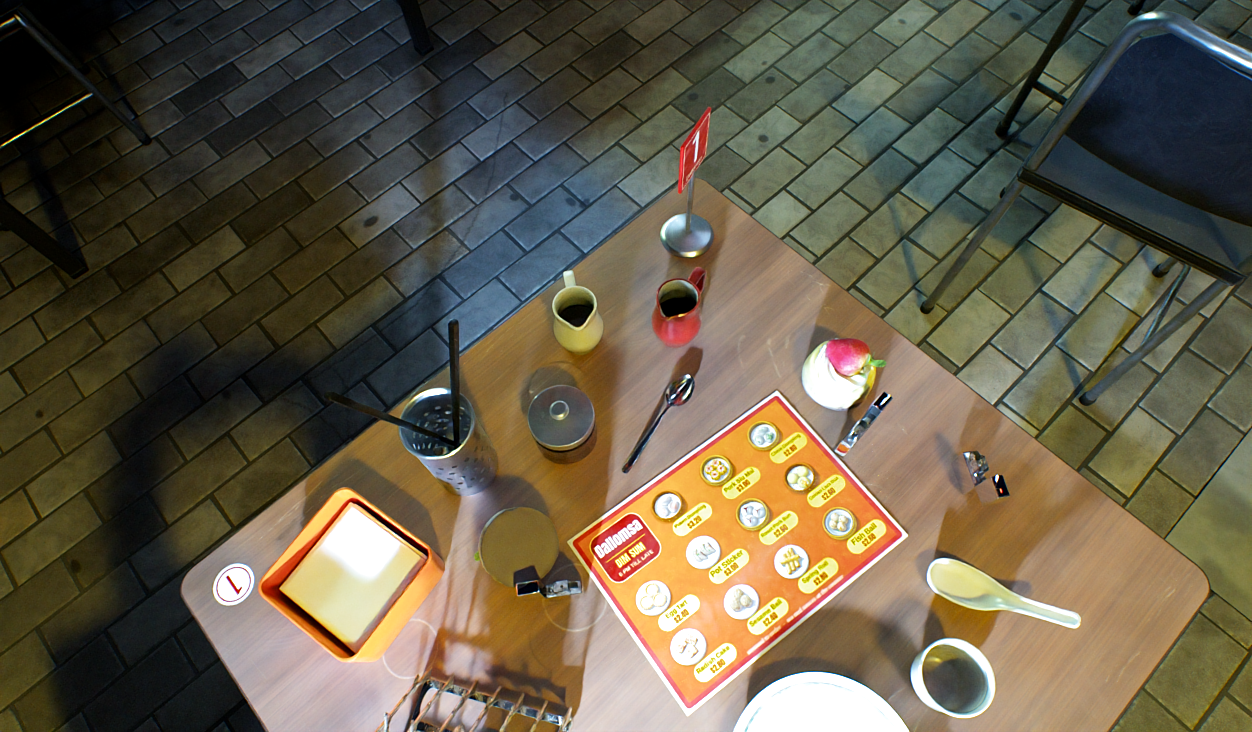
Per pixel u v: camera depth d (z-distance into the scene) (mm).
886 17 2146
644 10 2197
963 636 717
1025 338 1683
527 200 1913
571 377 854
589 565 760
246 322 1785
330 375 1714
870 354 852
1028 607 701
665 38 2143
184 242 1897
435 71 2124
